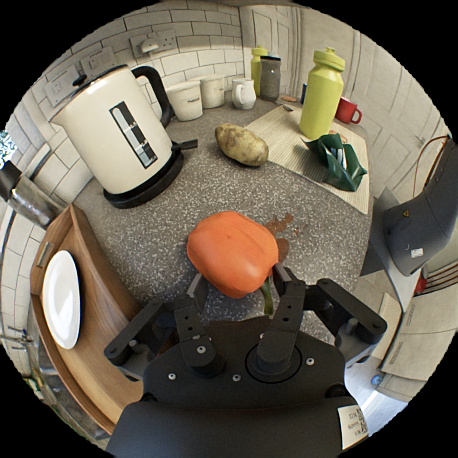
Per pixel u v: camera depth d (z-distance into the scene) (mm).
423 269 599
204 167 252
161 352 113
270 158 246
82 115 79
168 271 186
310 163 237
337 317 61
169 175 228
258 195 218
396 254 232
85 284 176
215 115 345
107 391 99
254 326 64
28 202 110
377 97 382
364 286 904
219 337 60
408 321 514
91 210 249
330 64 86
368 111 579
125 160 164
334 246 178
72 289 167
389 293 817
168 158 224
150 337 71
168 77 260
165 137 204
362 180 217
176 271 185
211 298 169
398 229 233
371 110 545
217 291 172
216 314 161
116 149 144
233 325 67
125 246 205
